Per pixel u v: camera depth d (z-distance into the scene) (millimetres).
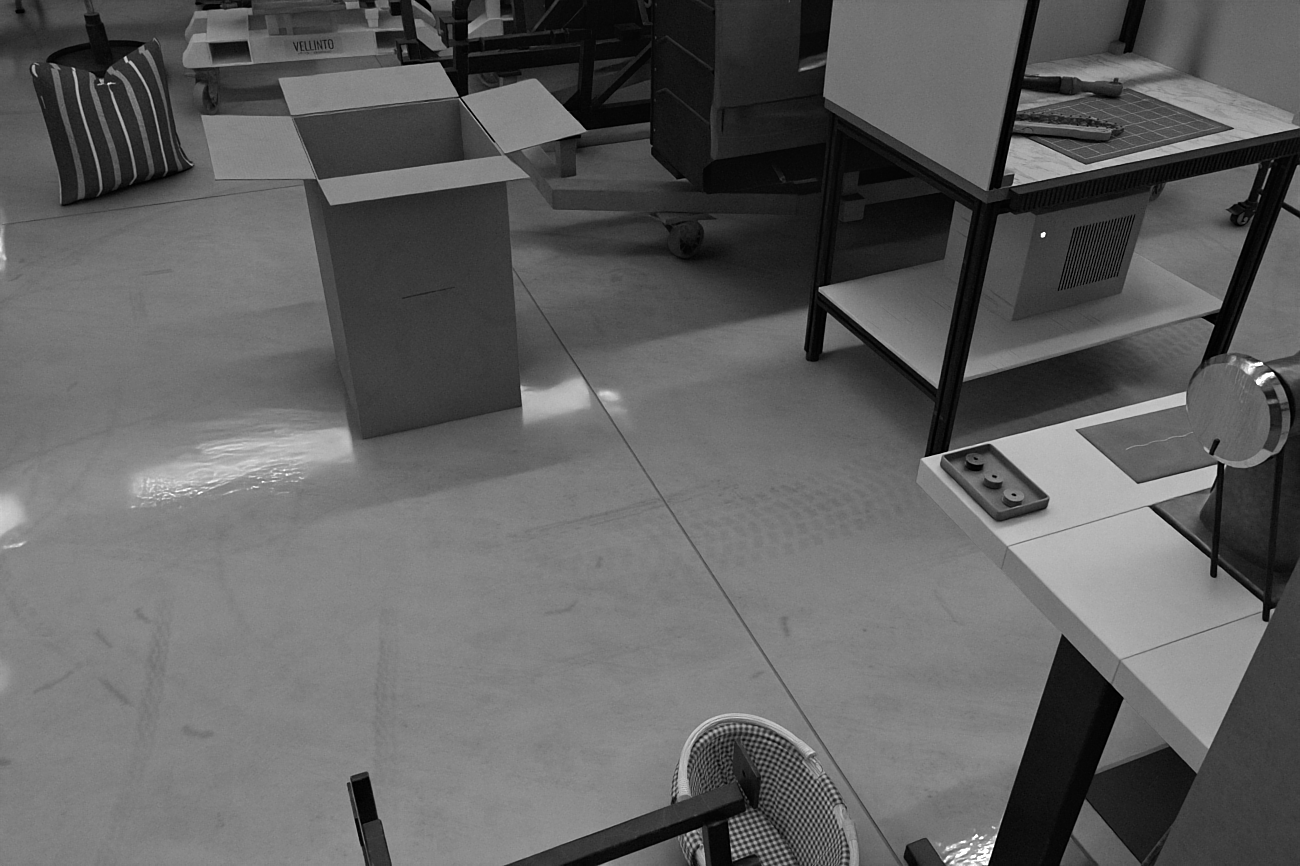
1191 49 2756
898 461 2651
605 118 3335
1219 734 785
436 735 1974
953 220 2846
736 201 3332
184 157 3986
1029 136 2408
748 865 1450
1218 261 3530
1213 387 1122
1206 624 1160
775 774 1794
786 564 2351
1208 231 3708
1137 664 1113
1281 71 2557
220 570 2312
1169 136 2422
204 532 2408
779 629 2197
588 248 3545
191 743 1954
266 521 2440
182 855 1776
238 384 2880
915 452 2681
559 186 3334
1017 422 2790
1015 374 2972
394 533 2414
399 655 2127
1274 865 764
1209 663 1116
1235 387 1097
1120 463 1383
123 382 2879
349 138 2675
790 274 3420
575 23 3079
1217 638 1144
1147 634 1147
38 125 4334
